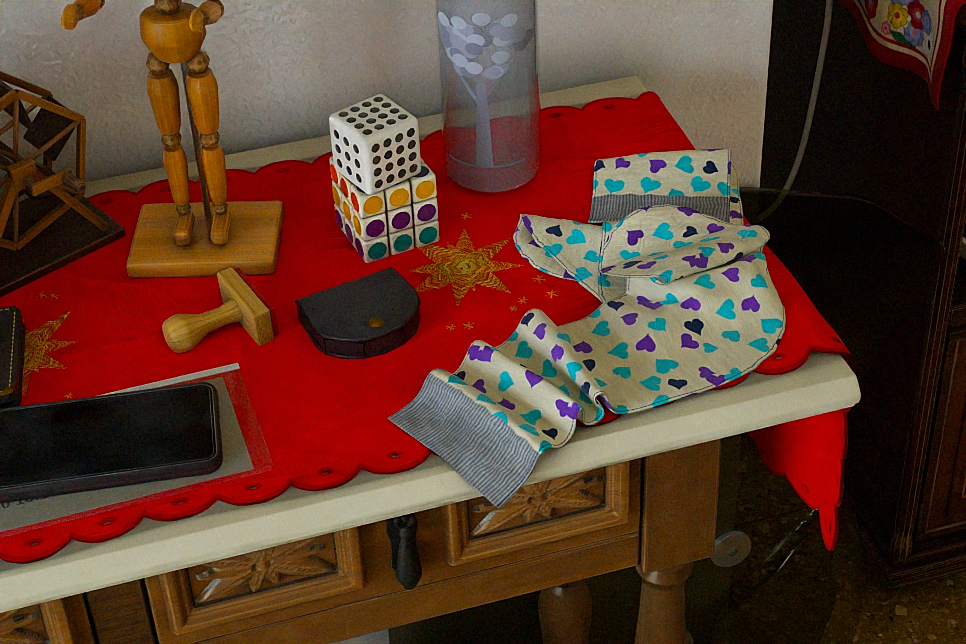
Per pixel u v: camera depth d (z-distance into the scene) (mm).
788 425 1255
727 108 1444
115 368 1124
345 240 1222
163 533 1013
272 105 1316
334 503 1029
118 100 1276
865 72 1776
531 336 1113
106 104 1275
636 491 1185
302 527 1024
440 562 1169
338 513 1029
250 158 1308
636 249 1184
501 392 1086
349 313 1132
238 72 1291
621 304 1140
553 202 1248
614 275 1148
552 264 1188
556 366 1094
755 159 1486
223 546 1015
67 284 1194
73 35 1235
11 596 990
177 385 1093
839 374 1099
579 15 1349
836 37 1823
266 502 1030
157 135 1303
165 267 1189
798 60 1926
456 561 1161
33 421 1073
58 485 1029
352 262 1202
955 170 1628
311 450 1058
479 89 1196
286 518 1023
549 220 1212
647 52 1388
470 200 1253
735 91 1437
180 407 1078
